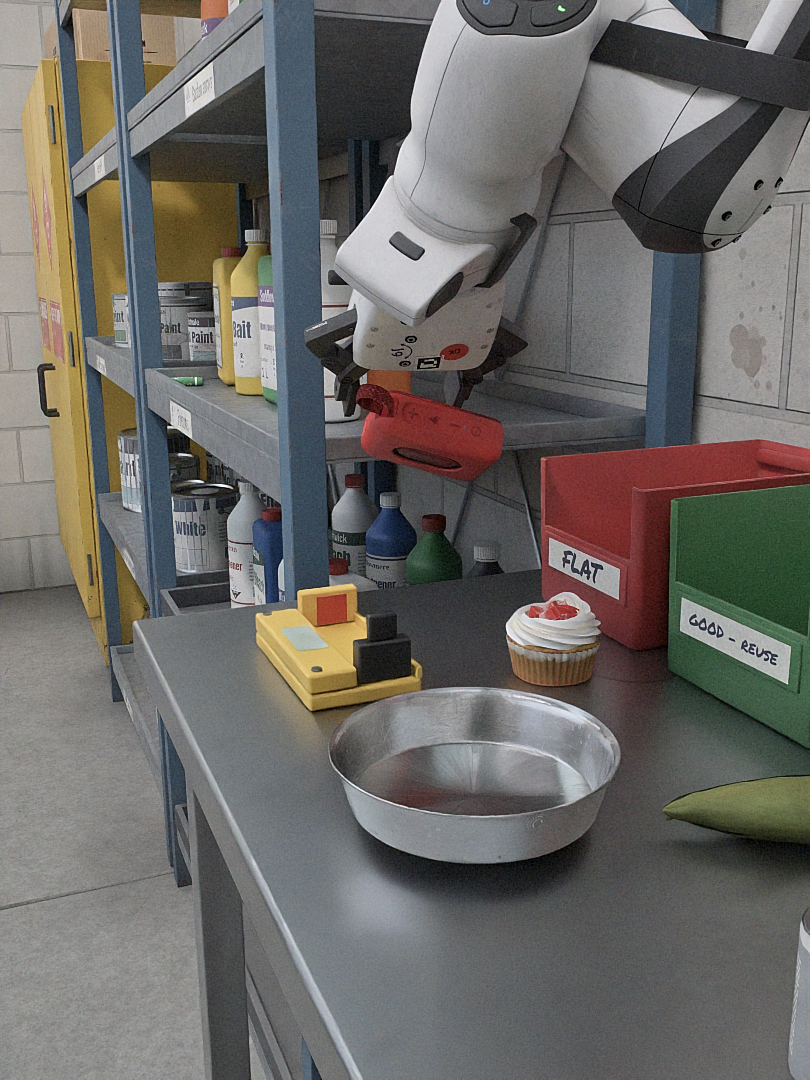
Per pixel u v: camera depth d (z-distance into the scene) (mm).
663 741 635
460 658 774
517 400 1448
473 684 725
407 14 948
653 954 439
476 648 794
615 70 568
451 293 629
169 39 2746
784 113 539
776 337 1009
